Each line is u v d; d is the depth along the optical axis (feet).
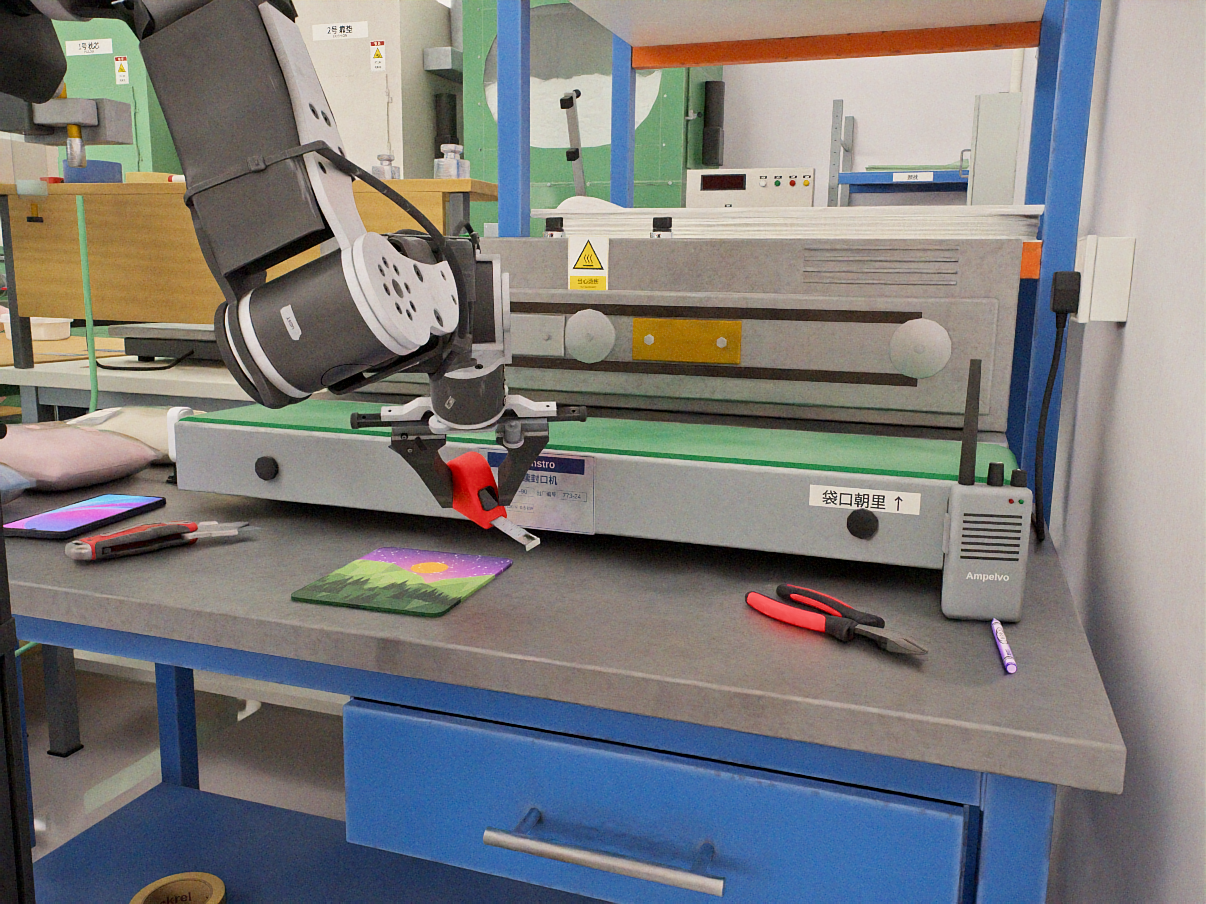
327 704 6.131
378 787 2.499
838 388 3.361
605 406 3.893
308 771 6.592
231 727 7.207
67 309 6.003
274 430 3.352
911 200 15.466
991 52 14.788
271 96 1.493
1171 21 2.894
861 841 2.106
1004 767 1.919
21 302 6.111
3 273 18.355
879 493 2.723
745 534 2.867
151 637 2.731
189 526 3.057
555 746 2.313
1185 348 2.380
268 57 1.524
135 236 5.754
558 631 2.382
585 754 2.291
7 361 6.711
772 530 2.839
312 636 2.410
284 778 6.498
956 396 3.242
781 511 2.821
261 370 1.528
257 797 6.262
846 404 3.361
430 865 4.567
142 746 6.908
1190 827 2.030
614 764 2.270
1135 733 2.622
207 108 1.510
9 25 1.614
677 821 2.240
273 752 6.844
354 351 1.521
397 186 5.160
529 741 2.334
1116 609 3.022
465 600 2.597
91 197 5.812
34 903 2.010
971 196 11.877
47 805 6.148
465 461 2.672
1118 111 3.797
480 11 14.588
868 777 2.130
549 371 3.696
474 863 2.440
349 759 2.514
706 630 2.406
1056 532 4.738
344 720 2.500
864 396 3.337
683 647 2.293
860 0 5.277
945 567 2.515
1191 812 2.030
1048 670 2.199
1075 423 4.335
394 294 1.538
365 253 1.491
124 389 5.959
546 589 2.697
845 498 2.755
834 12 5.520
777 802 2.154
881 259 3.459
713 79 15.156
